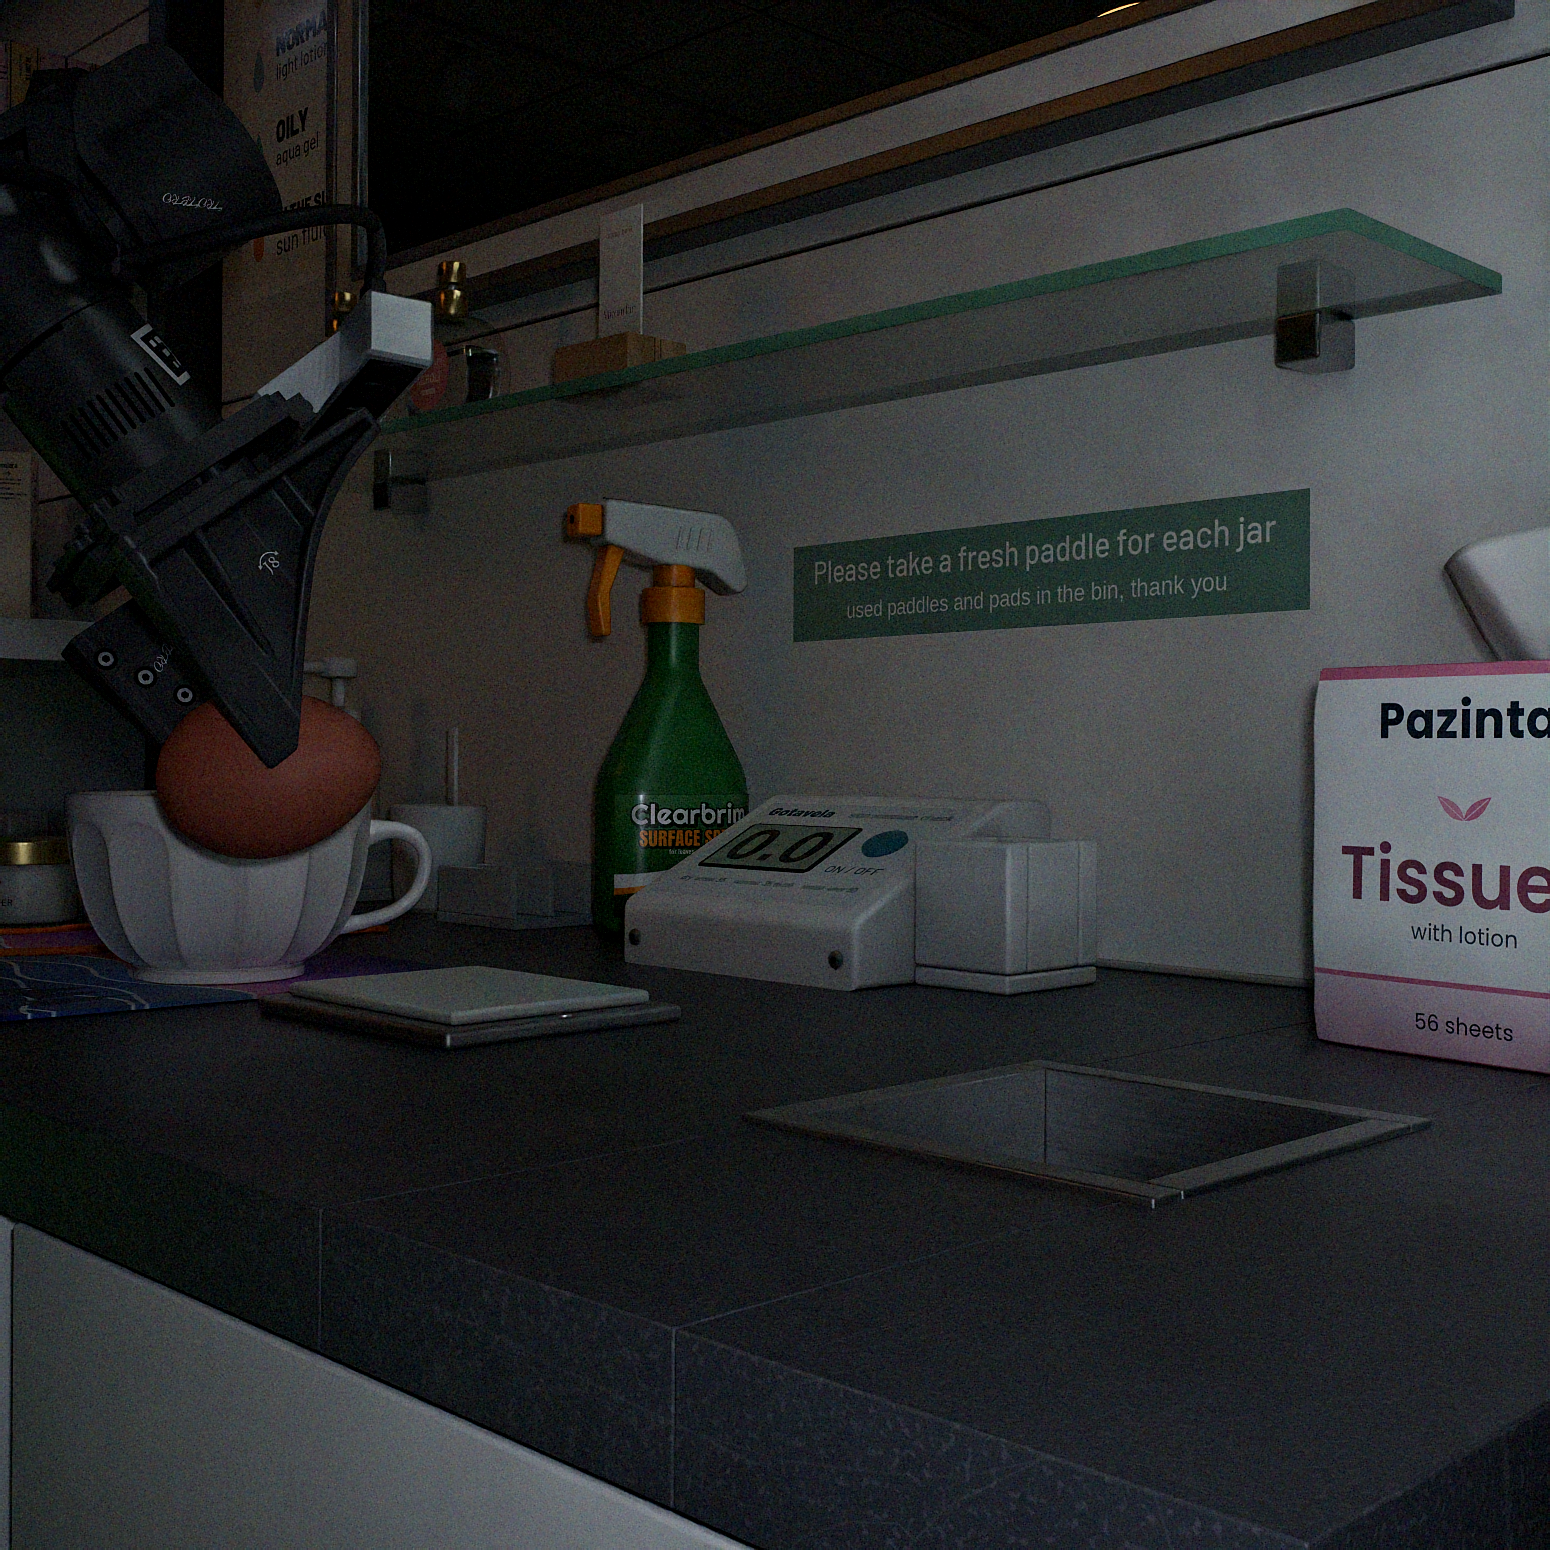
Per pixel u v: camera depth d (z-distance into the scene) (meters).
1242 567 0.785
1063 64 0.821
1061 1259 0.347
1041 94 0.829
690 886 0.829
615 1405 0.314
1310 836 0.762
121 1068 0.548
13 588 1.514
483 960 0.842
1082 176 0.849
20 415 0.623
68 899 1.014
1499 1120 0.485
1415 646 0.730
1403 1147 0.450
